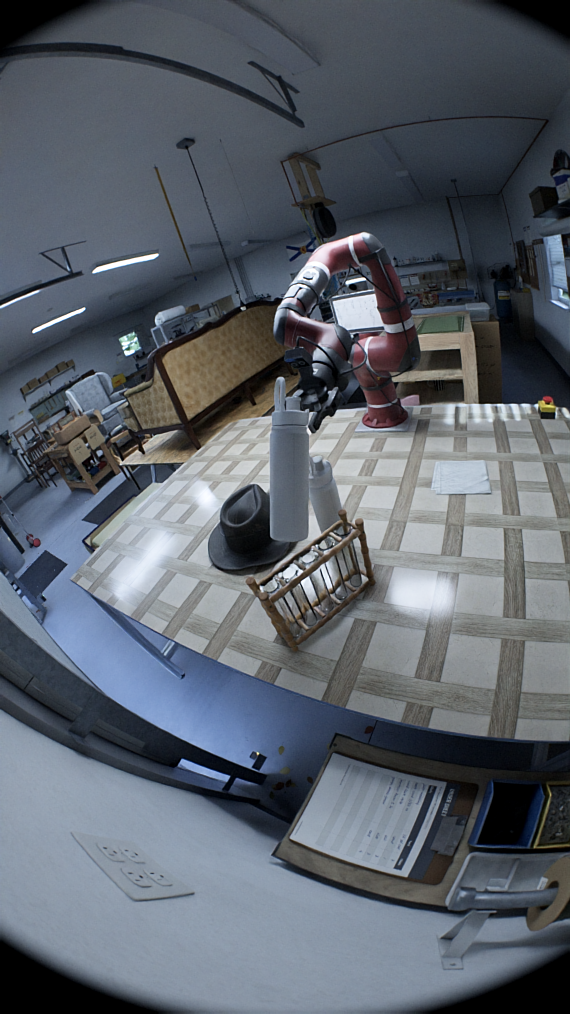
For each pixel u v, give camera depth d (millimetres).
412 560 772
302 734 1230
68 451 3903
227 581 904
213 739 1289
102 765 462
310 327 718
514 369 3666
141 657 1805
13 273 1968
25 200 1047
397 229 5623
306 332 720
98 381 4787
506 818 304
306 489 600
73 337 7933
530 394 3014
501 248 4841
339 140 1791
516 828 279
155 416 2237
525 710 401
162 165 1577
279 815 917
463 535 778
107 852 165
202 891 181
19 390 6732
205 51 442
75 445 3930
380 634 641
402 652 591
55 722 435
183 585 939
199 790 716
